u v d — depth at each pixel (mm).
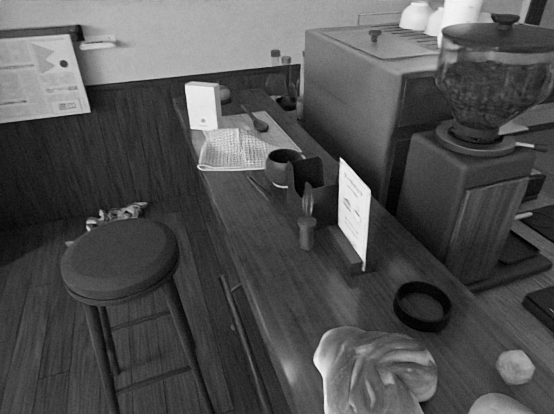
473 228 686
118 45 2135
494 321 543
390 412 393
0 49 1899
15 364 1670
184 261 2196
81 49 2022
